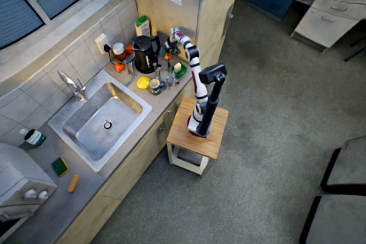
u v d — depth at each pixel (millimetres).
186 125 1461
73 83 1070
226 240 1866
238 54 2750
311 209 1964
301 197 2024
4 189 921
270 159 2178
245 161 2166
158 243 1851
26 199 965
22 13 1017
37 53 1081
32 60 1061
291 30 2948
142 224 1913
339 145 2250
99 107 1558
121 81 1476
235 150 2213
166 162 2150
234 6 3132
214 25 1423
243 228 1908
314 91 2530
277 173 2118
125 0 1347
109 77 1486
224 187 2057
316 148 2231
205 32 1351
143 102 1406
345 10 2310
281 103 2454
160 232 1888
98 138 1477
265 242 1862
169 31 1438
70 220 1108
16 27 1027
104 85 1478
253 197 2021
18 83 1062
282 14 2872
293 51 2787
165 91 1448
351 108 2438
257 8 3071
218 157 2179
